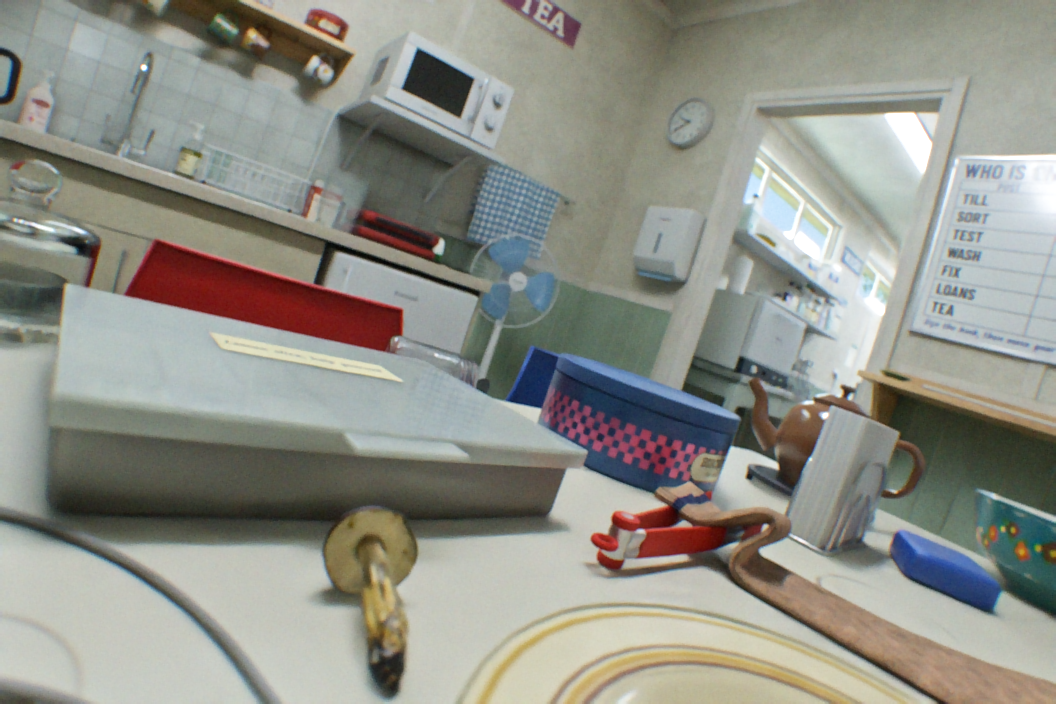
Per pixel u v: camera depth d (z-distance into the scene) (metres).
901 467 1.585
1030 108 1.462
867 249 4.673
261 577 0.186
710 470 0.513
